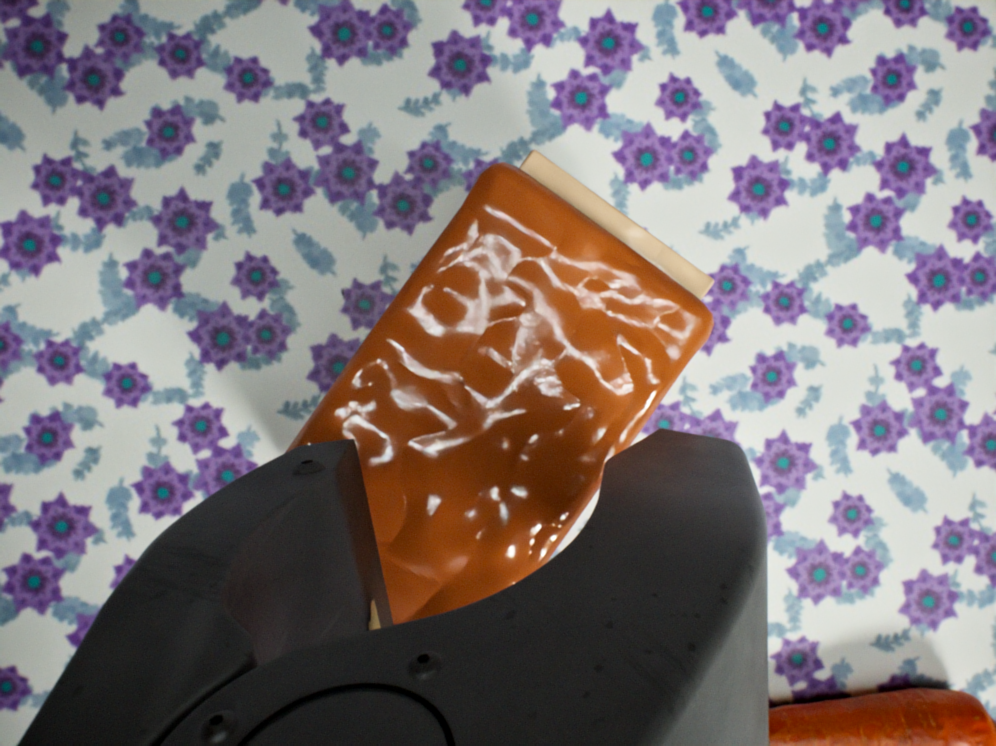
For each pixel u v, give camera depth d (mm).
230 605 115
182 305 301
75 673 101
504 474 206
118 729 92
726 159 307
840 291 310
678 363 208
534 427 206
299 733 88
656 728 84
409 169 303
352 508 165
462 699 90
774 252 309
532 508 207
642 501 126
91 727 92
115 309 301
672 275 214
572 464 207
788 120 308
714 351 309
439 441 206
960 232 311
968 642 315
